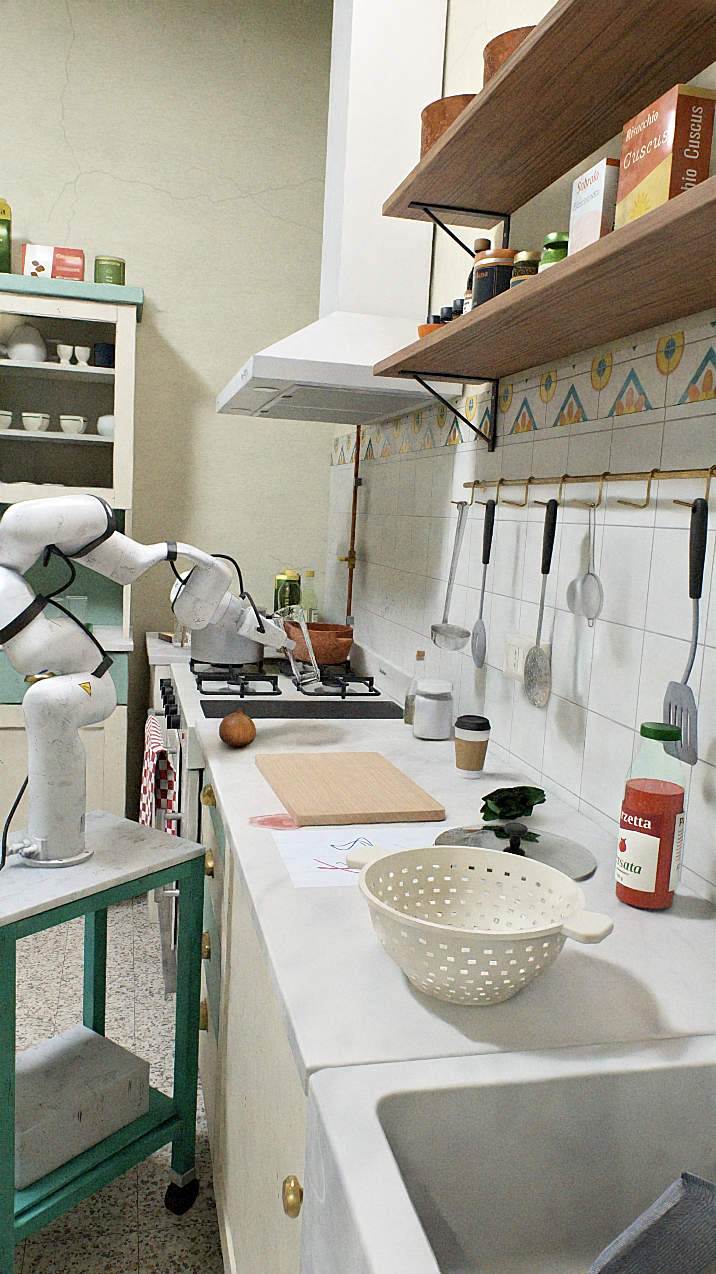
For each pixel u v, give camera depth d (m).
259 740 1.931
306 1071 0.807
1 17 3.101
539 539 1.749
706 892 1.230
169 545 1.780
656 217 0.929
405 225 2.377
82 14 3.155
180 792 2.420
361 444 3.084
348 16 2.320
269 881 1.201
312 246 3.432
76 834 1.623
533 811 1.554
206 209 3.331
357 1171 0.679
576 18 1.153
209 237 3.347
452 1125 0.791
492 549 1.971
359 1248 0.621
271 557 3.559
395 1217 0.636
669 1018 0.916
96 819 1.848
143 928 3.033
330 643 2.793
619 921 1.136
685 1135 0.847
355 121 2.314
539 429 1.761
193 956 1.745
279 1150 1.117
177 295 3.349
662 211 0.919
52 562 3.365
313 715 2.244
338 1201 0.681
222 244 3.360
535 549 1.765
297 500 3.551
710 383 1.242
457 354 1.683
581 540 1.588
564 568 1.647
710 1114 0.851
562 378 1.665
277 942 1.032
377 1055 0.826
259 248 3.391
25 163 3.178
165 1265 1.695
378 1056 0.825
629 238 0.978
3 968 1.413
